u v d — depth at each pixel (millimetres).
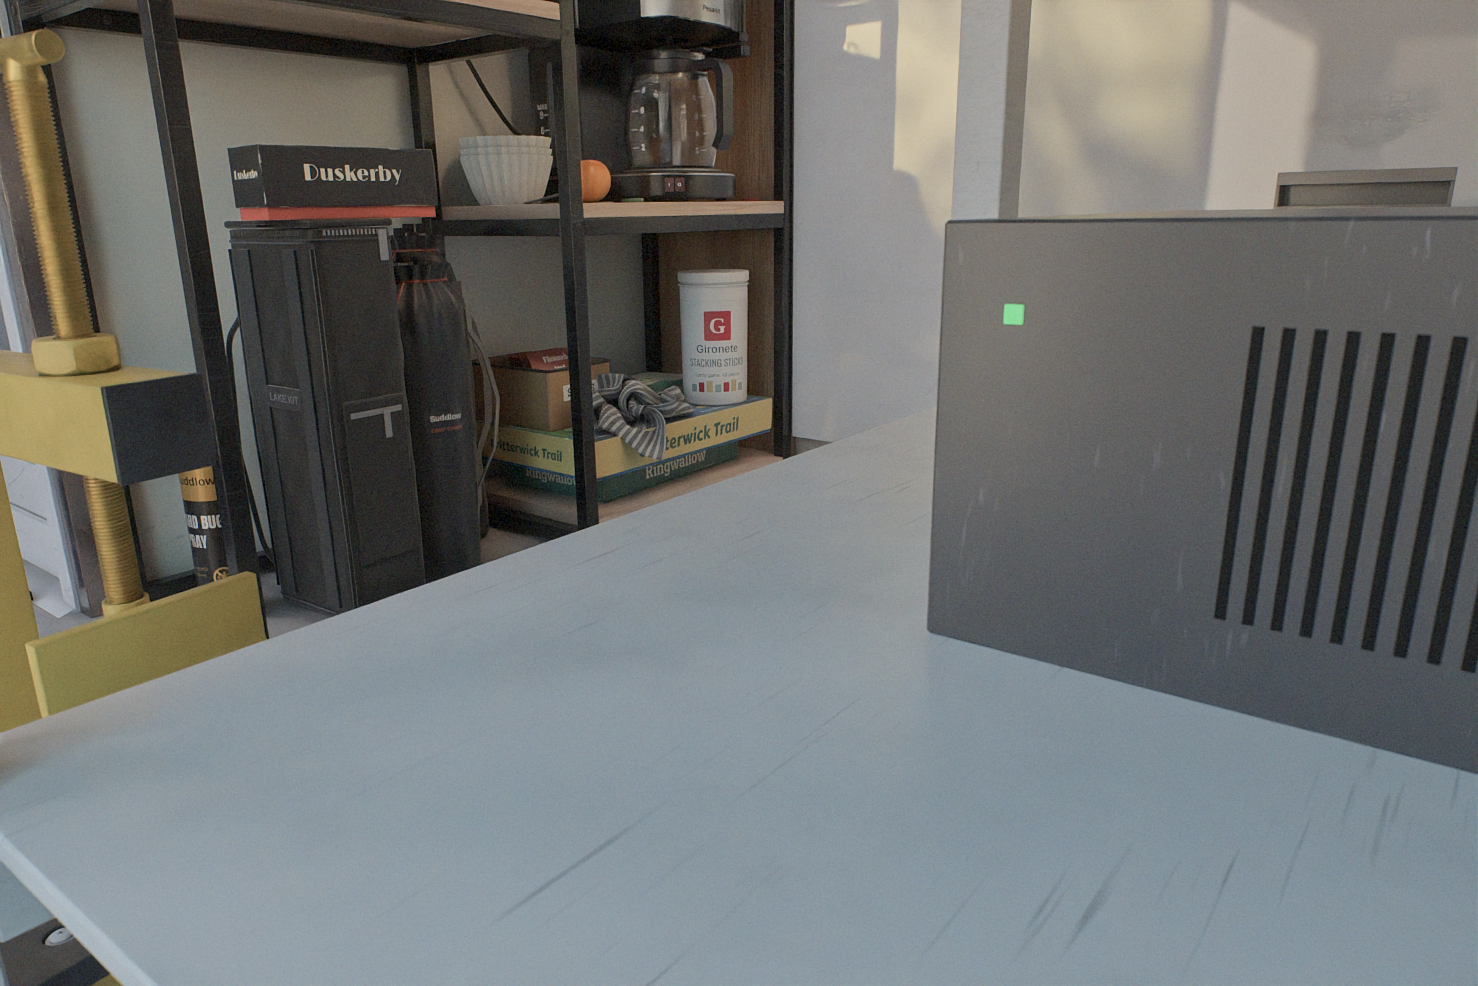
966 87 960
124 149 1097
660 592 546
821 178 1505
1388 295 343
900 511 684
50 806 357
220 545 1088
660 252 1743
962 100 965
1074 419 419
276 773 375
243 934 291
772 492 735
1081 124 1257
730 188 1429
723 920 294
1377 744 377
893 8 1375
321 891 309
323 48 1224
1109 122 1236
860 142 1452
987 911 295
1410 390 345
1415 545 355
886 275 1474
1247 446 381
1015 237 417
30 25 992
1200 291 379
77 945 550
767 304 1627
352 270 1031
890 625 498
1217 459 389
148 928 295
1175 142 1196
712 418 1505
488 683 444
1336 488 366
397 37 1238
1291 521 377
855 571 573
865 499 713
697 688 436
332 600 1116
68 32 1039
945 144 1373
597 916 296
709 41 1406
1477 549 344
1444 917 290
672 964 277
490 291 1510
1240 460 383
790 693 430
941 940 284
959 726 400
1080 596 436
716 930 290
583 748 389
